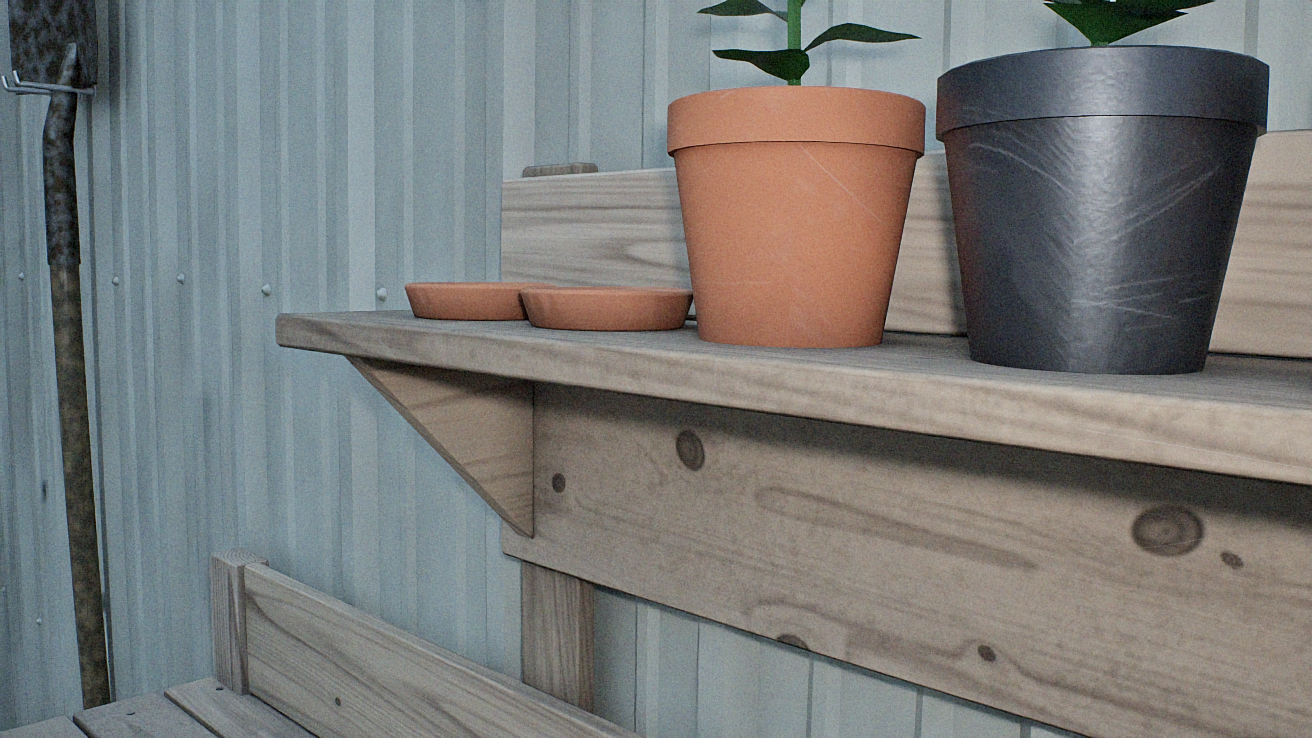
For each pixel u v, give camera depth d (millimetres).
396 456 961
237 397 1140
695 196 430
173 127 1259
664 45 700
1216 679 428
